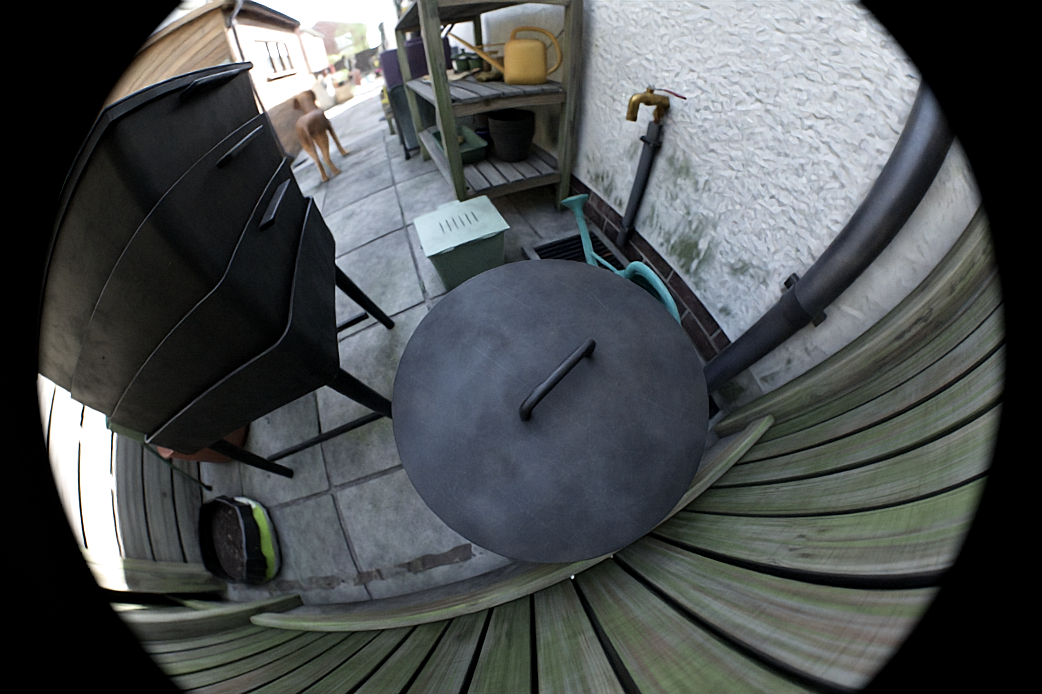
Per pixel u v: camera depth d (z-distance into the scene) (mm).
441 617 297
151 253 74
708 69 278
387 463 632
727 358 540
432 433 276
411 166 1341
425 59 889
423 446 271
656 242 731
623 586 240
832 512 105
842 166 166
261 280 217
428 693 107
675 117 436
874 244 145
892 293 157
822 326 330
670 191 586
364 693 92
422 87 719
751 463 344
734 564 164
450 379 303
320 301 352
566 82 582
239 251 177
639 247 832
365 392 463
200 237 118
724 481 362
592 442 267
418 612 308
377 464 630
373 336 807
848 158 146
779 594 81
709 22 183
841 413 212
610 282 364
